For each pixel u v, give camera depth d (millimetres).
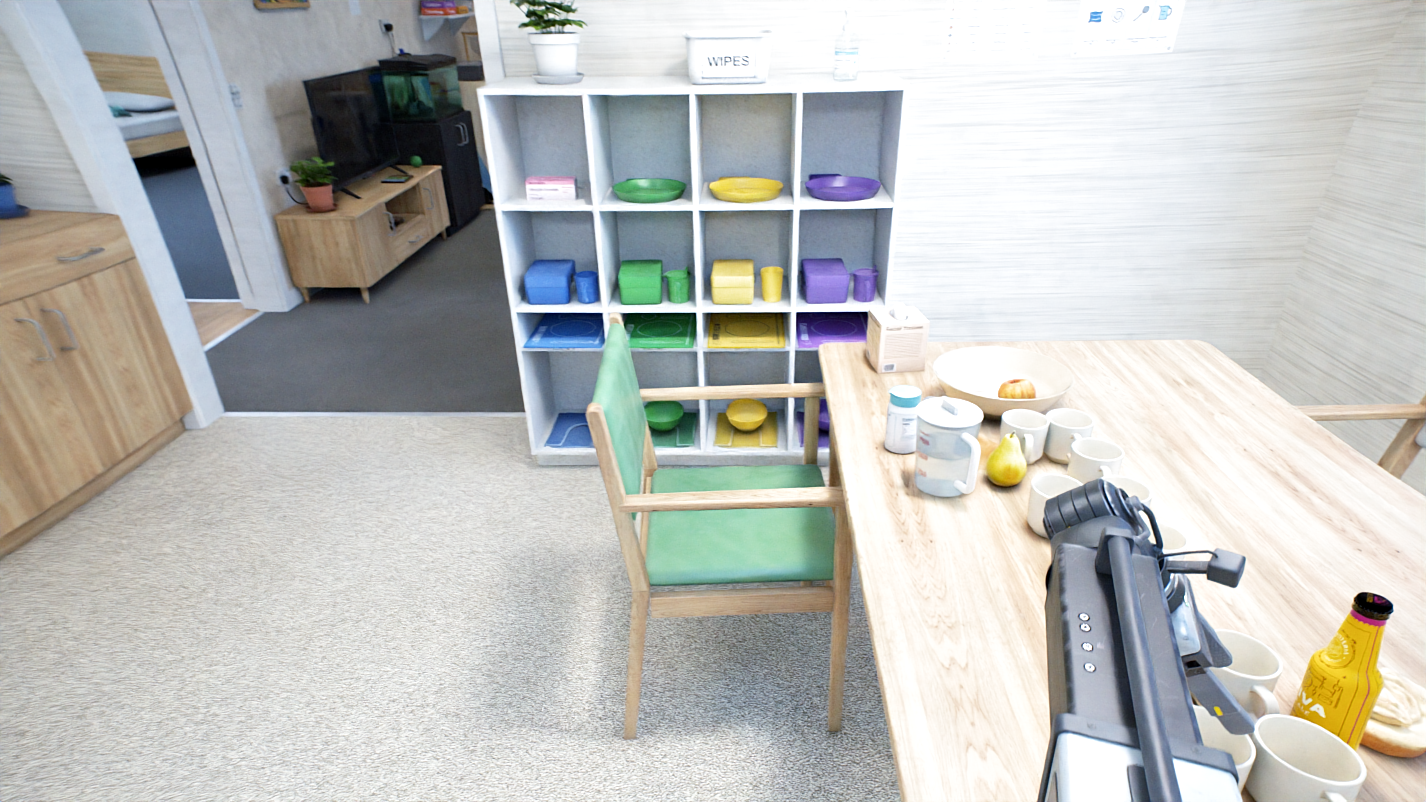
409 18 6373
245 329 4411
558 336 2907
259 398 3672
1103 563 679
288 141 4718
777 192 2638
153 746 2022
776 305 2760
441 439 3314
